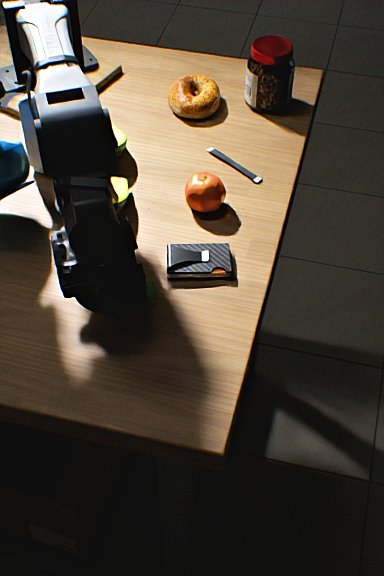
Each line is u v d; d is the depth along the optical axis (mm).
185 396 929
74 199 803
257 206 1149
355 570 1662
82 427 912
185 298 1032
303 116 1295
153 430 898
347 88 2839
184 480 1053
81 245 828
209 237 1107
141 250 1091
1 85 1009
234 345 979
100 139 821
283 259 2270
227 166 1211
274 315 2130
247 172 1191
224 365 959
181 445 886
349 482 1798
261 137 1258
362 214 2395
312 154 2589
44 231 1118
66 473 1322
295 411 1926
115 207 870
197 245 1077
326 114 2735
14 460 1340
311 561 1675
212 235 1110
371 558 1679
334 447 1859
